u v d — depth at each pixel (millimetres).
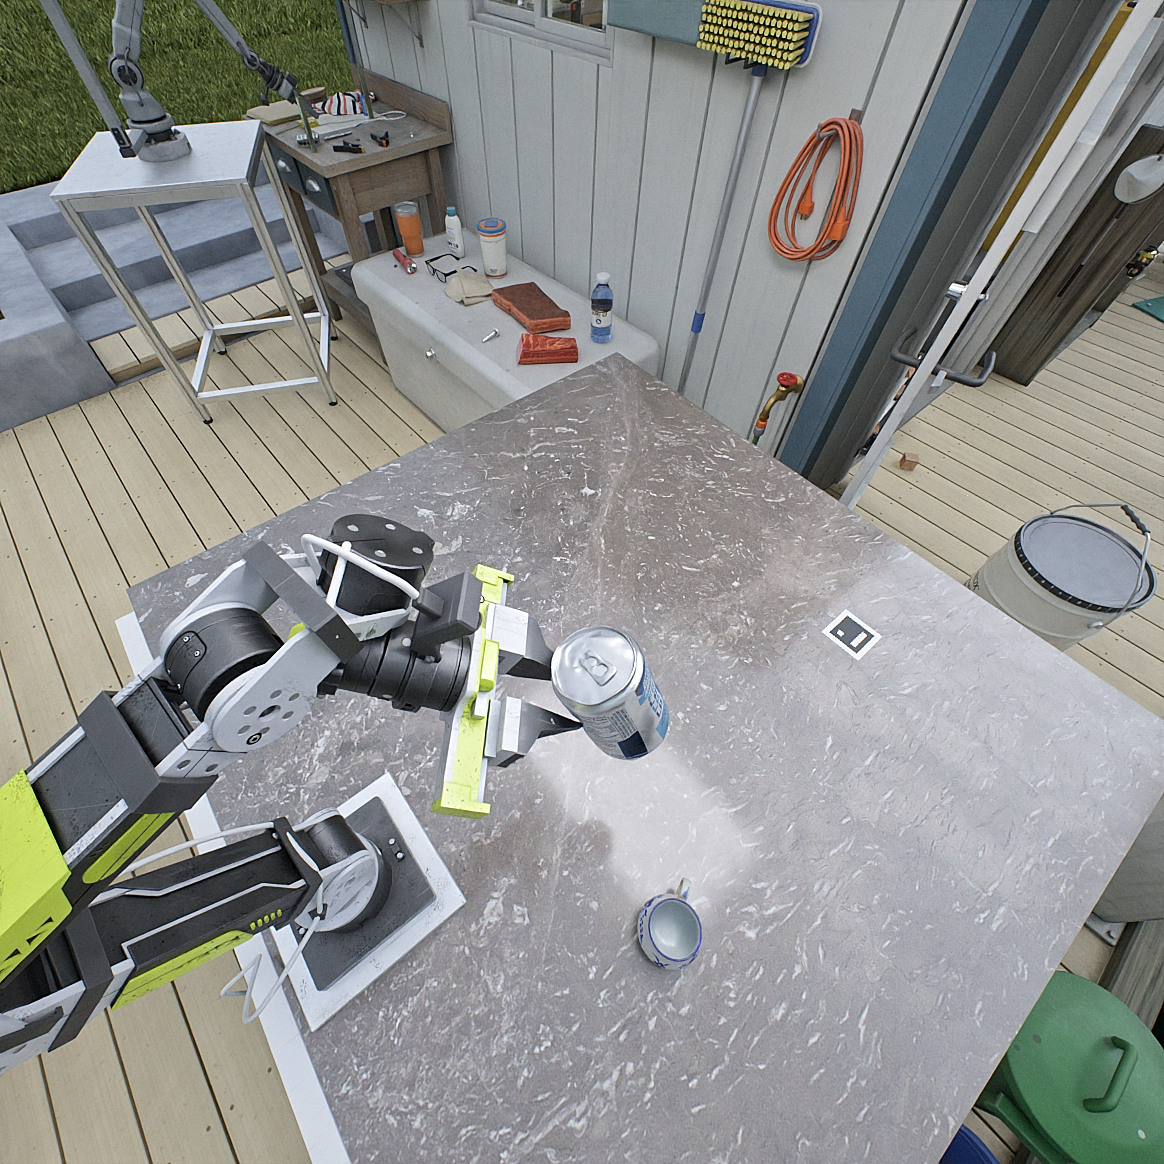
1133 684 1729
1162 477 2256
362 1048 572
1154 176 1907
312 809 709
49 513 2196
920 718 775
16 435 2474
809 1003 591
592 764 740
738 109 1349
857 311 1375
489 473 1064
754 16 1129
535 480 1052
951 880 658
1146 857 1163
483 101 1985
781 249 1387
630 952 619
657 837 687
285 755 750
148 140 1870
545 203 2024
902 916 637
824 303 1443
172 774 280
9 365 2343
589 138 1724
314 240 2662
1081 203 2025
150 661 837
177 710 316
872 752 747
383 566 315
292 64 4568
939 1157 524
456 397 2103
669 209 1644
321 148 2072
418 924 627
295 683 301
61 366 2461
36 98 4050
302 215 2564
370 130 2184
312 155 2030
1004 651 835
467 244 2252
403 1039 576
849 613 875
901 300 1435
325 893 510
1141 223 2061
